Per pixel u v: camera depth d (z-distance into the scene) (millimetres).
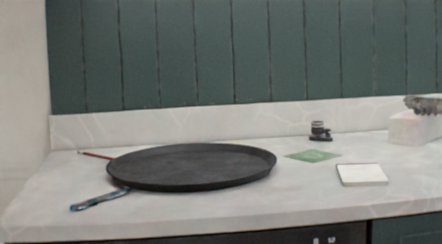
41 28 1454
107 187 1140
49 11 1435
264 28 1502
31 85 1476
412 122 1371
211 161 1300
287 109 1537
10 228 920
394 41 1545
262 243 975
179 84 1503
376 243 998
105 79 1481
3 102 1475
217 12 1482
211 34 1490
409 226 1000
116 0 1450
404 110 1573
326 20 1515
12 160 1503
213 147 1405
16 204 1038
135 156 1346
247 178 1119
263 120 1536
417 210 992
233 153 1367
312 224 975
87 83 1477
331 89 1548
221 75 1511
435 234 1005
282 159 1310
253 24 1497
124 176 1201
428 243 1006
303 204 993
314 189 1075
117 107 1496
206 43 1493
